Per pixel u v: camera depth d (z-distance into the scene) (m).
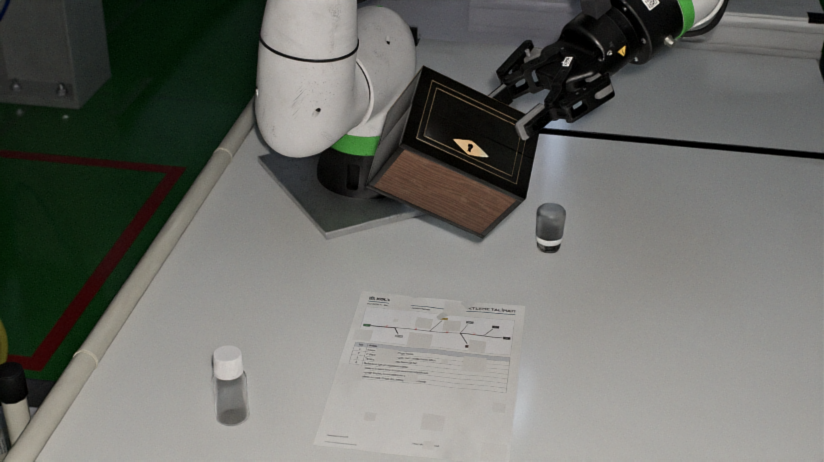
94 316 3.066
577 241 1.601
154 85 4.345
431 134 1.142
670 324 1.435
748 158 1.824
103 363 1.350
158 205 3.574
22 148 3.889
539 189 1.726
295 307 1.454
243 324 1.421
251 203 1.676
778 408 1.299
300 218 1.642
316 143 1.466
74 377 1.285
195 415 1.273
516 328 1.420
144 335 1.398
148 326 1.414
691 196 1.715
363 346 1.383
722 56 2.183
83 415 1.270
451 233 1.614
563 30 1.236
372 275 1.519
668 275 1.531
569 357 1.375
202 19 4.939
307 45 1.383
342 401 1.295
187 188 3.670
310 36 1.378
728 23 2.178
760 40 2.178
